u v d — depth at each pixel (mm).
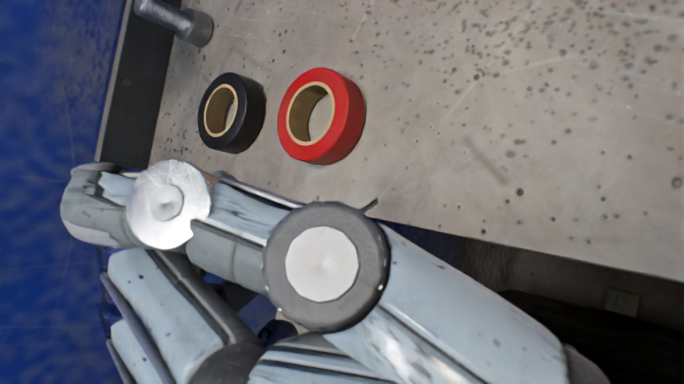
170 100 462
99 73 446
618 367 503
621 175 206
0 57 383
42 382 440
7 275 407
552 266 1029
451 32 271
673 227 191
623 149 207
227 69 408
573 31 227
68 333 453
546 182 226
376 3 310
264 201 629
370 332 73
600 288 963
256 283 88
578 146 219
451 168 259
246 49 394
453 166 258
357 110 294
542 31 237
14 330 416
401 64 290
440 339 70
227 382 74
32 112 407
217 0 434
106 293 118
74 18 423
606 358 534
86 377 472
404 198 276
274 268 82
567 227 217
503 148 242
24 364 426
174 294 97
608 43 216
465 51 263
